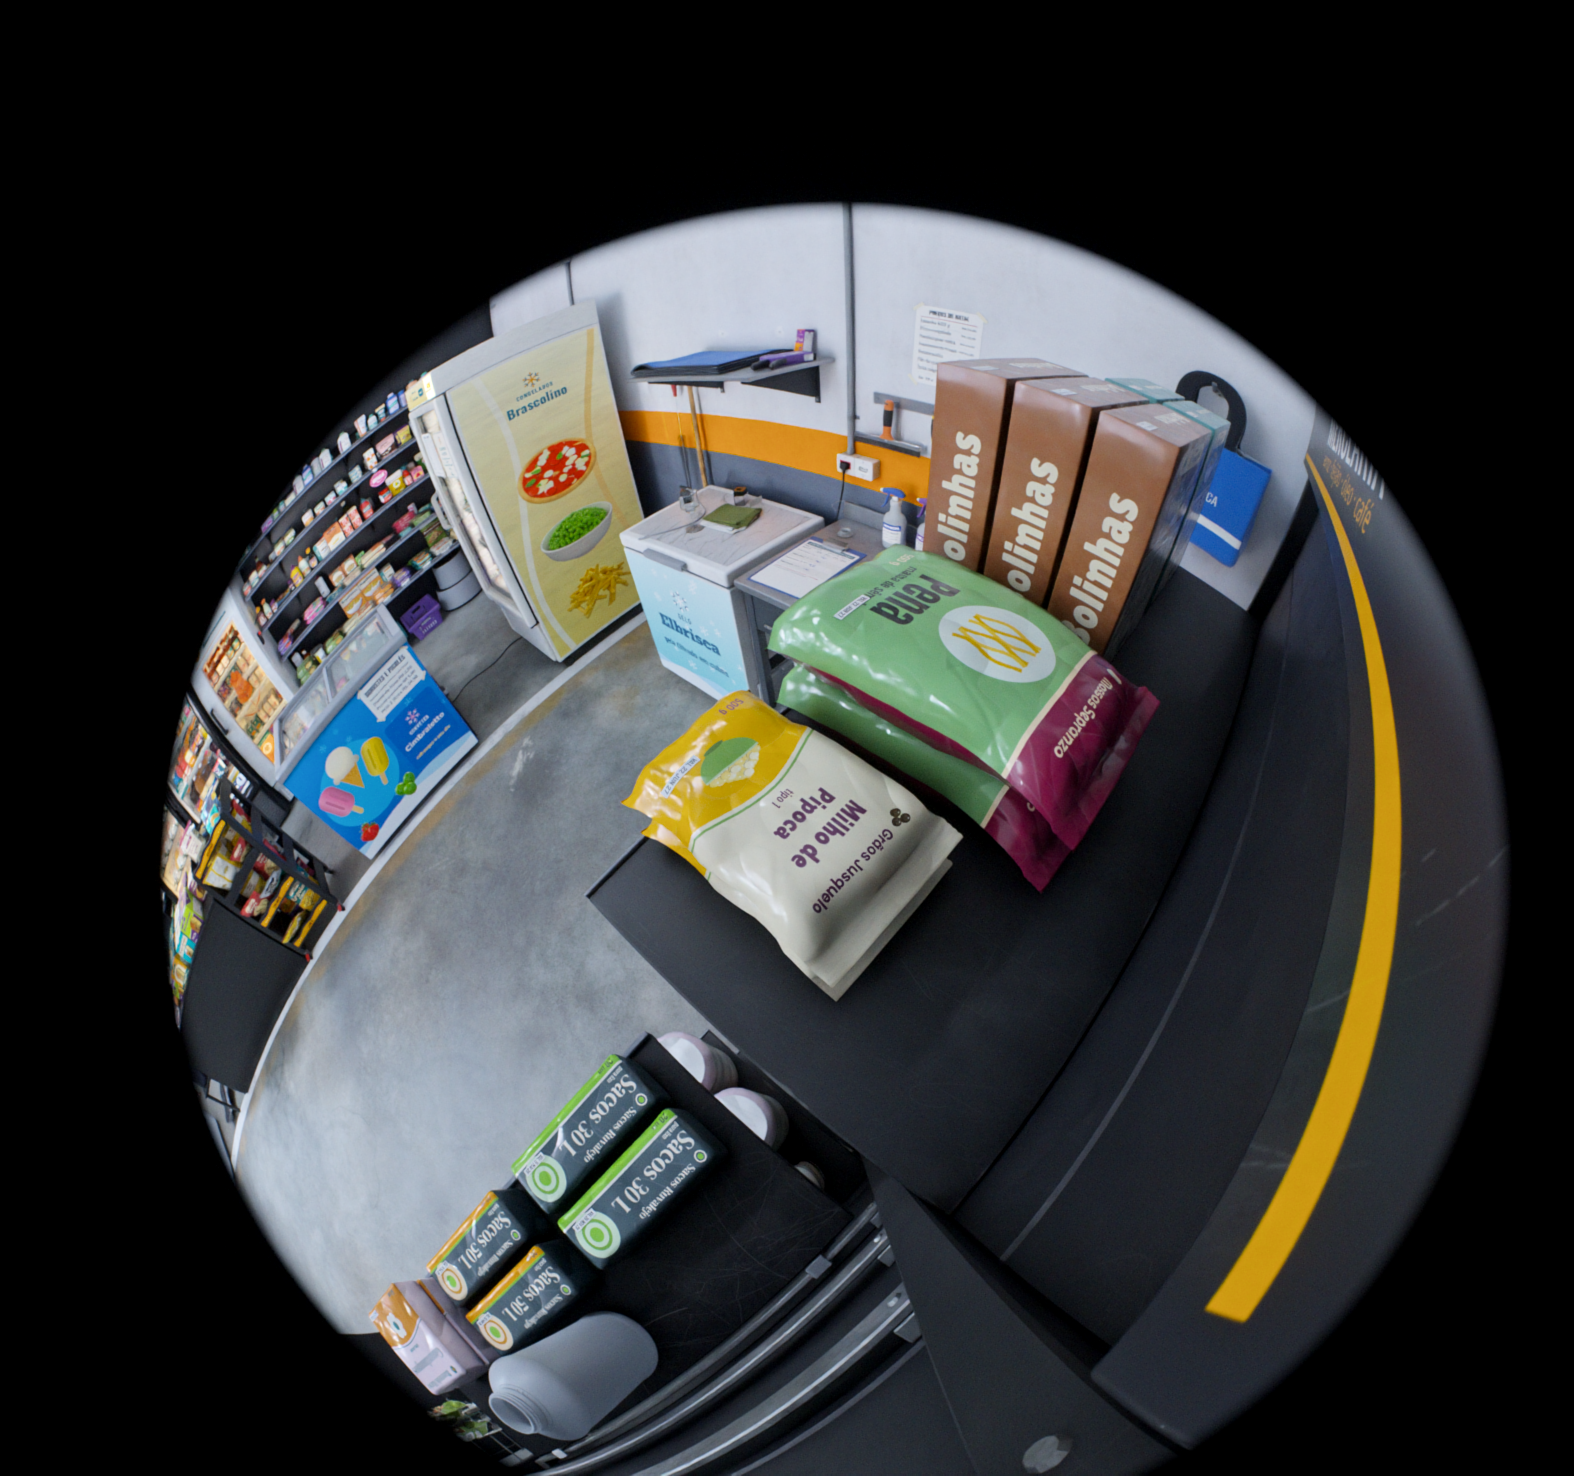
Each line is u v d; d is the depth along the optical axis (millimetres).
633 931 364
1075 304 584
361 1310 1094
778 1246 413
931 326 879
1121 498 263
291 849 1702
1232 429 568
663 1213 387
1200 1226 92
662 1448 210
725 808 309
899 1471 81
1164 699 450
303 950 1839
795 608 337
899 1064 325
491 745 2408
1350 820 74
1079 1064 298
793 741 329
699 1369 353
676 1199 391
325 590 2032
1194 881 308
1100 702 302
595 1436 290
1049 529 324
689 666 2279
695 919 367
